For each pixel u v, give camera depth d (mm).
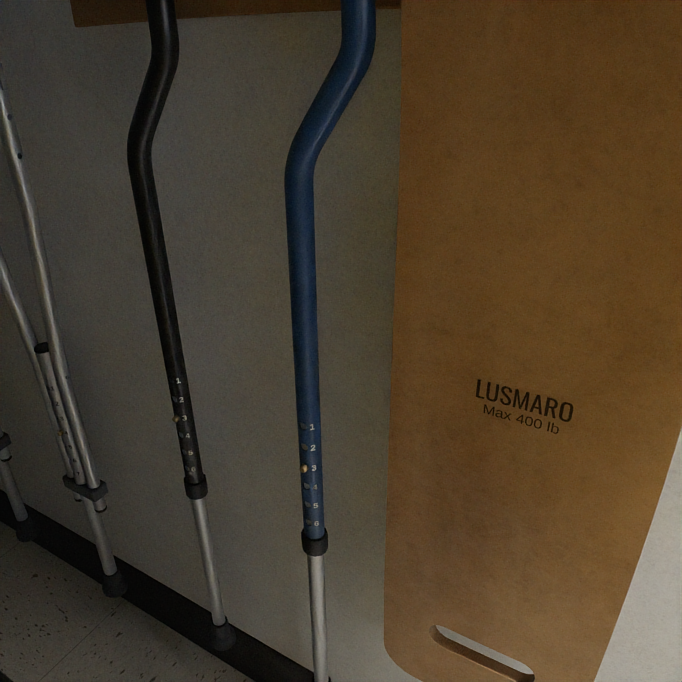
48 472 1243
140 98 560
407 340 510
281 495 833
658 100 333
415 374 520
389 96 502
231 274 696
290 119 564
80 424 935
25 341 896
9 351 1096
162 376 865
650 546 549
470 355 483
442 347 494
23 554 1417
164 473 984
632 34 325
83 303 893
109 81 668
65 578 1348
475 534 561
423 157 434
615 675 640
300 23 516
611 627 517
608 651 632
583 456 465
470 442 519
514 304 444
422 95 415
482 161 412
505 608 580
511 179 406
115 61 650
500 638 601
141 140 586
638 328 400
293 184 508
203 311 752
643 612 584
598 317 413
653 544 546
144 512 1085
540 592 547
